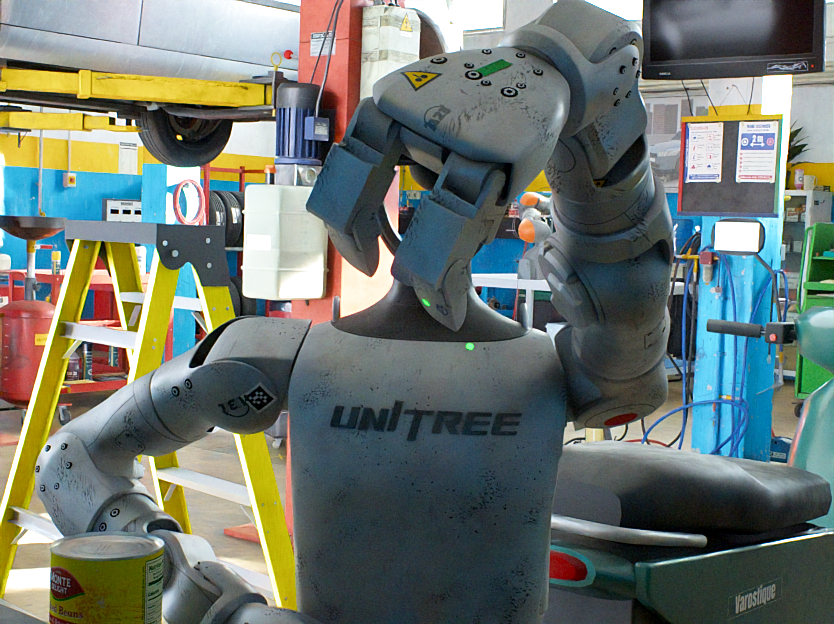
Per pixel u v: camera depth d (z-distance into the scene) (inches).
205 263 126.46
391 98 24.05
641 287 31.68
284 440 287.03
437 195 23.69
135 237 125.32
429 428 37.35
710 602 83.09
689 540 81.07
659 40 262.97
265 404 39.14
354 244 25.27
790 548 91.32
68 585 33.91
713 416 262.75
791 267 447.29
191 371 39.40
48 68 188.82
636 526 79.73
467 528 37.53
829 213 437.02
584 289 31.72
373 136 24.53
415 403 37.50
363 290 192.23
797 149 433.62
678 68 261.34
